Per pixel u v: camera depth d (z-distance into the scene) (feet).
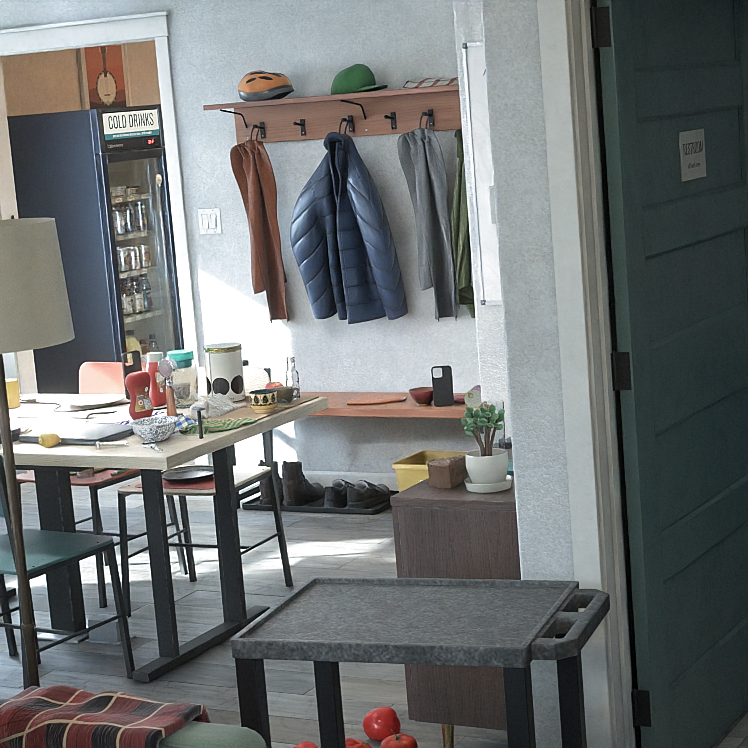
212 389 19.759
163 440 17.918
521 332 13.464
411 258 24.990
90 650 19.401
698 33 14.801
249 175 25.575
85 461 17.513
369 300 25.005
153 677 18.173
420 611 12.661
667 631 14.319
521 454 13.641
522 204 13.280
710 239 15.068
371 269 24.938
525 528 13.735
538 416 13.519
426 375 25.200
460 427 25.092
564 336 13.246
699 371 14.792
